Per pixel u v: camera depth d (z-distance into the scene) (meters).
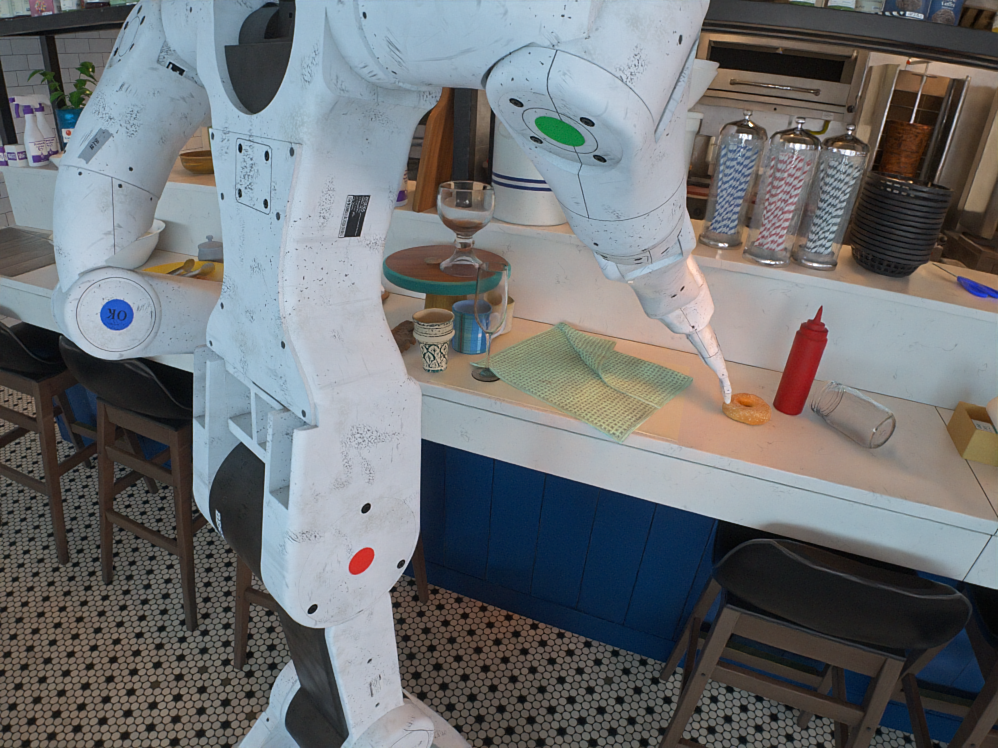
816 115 2.987
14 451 2.201
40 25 1.505
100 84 0.482
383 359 0.471
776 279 1.114
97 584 1.671
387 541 0.544
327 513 0.469
